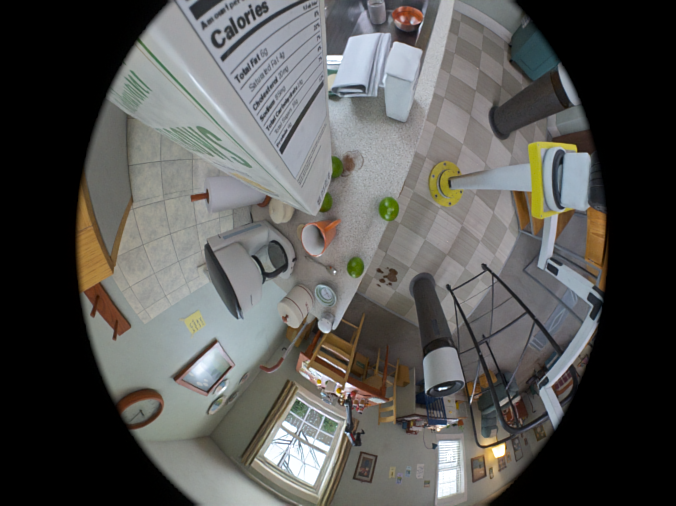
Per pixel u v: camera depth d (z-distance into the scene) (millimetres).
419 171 964
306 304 479
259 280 332
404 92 151
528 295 590
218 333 516
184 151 176
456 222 939
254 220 552
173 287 233
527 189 150
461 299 1070
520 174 165
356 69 195
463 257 977
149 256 133
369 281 1444
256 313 897
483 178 388
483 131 581
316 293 490
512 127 322
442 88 620
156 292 159
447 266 1068
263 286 894
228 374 638
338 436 928
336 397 1267
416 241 1140
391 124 264
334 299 468
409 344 1490
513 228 642
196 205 282
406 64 112
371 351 1788
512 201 597
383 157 298
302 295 485
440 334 594
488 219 778
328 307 516
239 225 506
